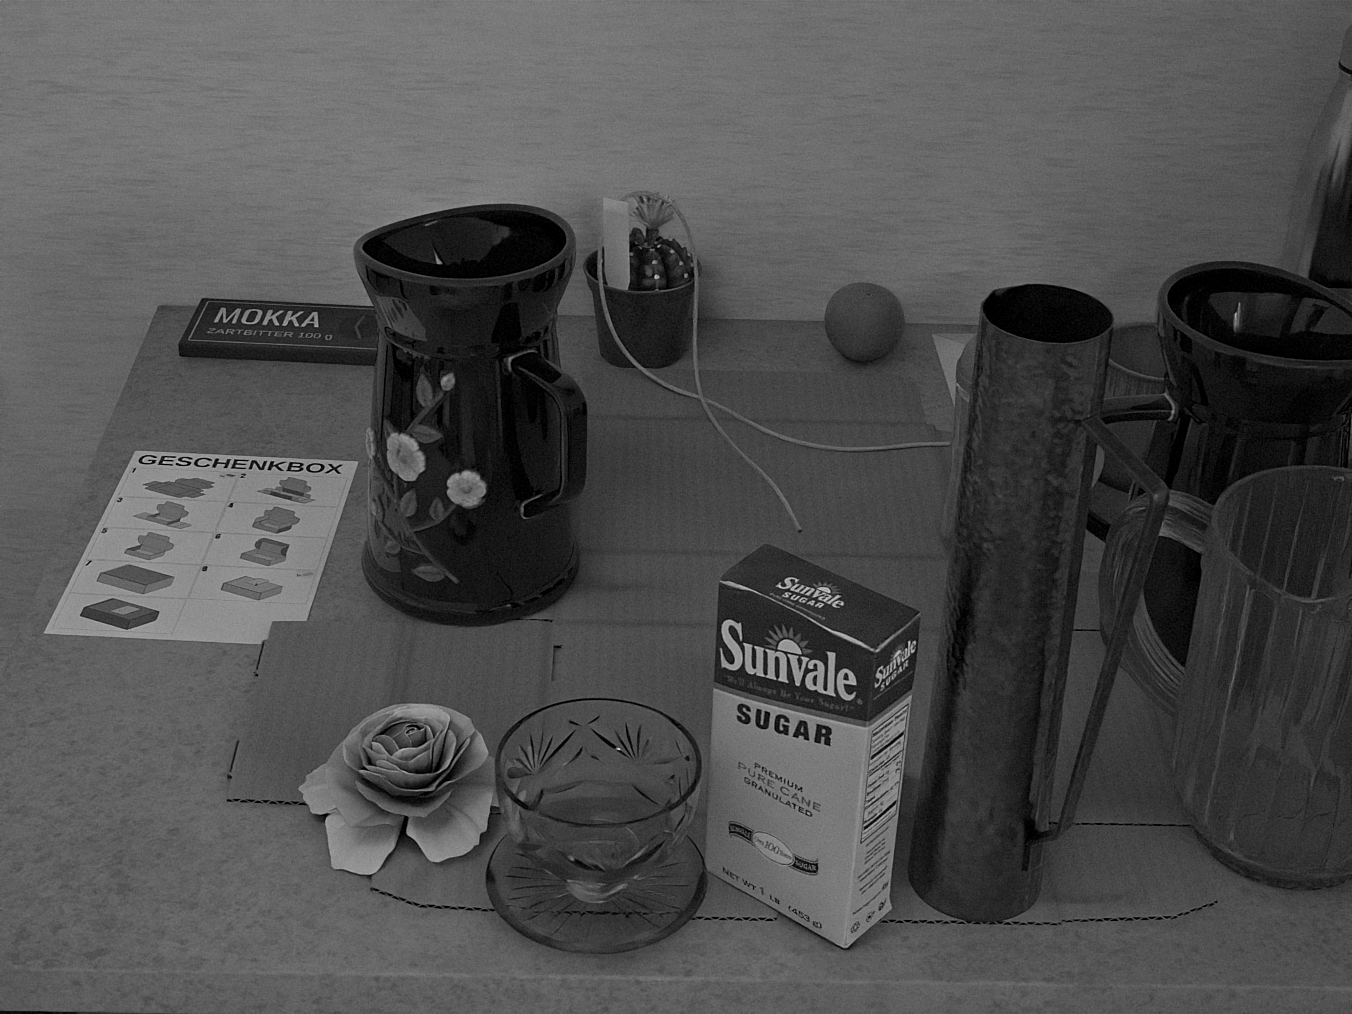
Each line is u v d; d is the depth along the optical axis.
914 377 1.576
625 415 1.508
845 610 0.995
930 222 1.610
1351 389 1.152
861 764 1.006
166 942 1.057
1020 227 1.613
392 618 1.296
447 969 1.047
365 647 1.264
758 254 1.621
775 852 1.062
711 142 1.576
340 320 1.598
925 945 1.072
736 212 1.604
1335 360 1.136
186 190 1.589
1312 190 1.541
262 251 1.614
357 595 1.315
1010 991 1.054
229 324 1.587
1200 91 1.561
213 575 1.327
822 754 1.018
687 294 1.546
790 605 0.999
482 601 1.279
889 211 1.605
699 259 1.623
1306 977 1.062
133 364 1.554
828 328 1.575
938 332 1.638
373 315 1.607
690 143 1.576
